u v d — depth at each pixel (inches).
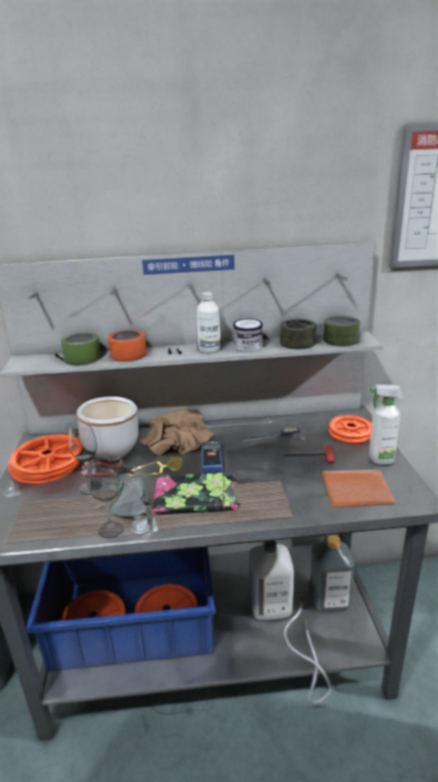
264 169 63.04
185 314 67.94
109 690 64.85
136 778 62.57
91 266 64.13
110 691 64.72
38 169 60.66
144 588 79.54
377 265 69.58
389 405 60.53
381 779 61.41
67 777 62.93
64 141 59.66
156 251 66.03
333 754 64.20
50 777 63.00
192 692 72.34
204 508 55.94
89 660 67.23
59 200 62.33
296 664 67.14
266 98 59.74
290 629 72.05
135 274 65.08
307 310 69.32
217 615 74.70
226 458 66.05
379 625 72.78
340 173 64.07
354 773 62.13
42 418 72.45
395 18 57.50
